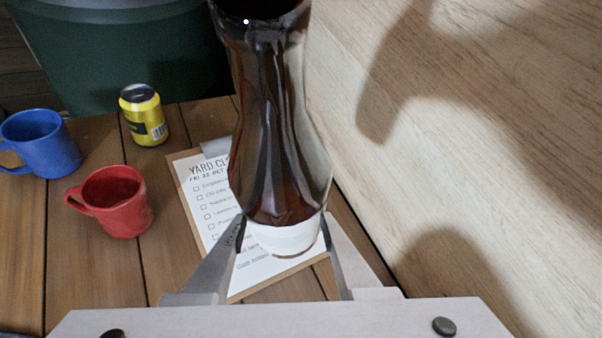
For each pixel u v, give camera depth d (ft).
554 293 0.943
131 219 1.493
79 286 1.434
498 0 0.886
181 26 2.912
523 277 1.022
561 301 0.930
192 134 2.147
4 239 1.511
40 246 1.517
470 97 1.038
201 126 2.209
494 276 1.123
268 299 1.531
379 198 1.660
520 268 1.024
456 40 1.034
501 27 0.896
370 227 1.814
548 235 0.918
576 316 0.902
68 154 1.718
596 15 0.706
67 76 2.923
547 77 0.823
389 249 1.691
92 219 1.647
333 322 0.279
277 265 1.629
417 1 1.136
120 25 2.568
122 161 1.912
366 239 1.837
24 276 1.423
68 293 1.409
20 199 1.652
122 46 2.713
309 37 1.922
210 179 1.908
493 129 0.992
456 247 1.253
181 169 1.921
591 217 0.809
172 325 0.272
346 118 1.763
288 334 0.265
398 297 0.355
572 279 0.887
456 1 1.000
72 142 1.737
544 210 0.911
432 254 1.391
